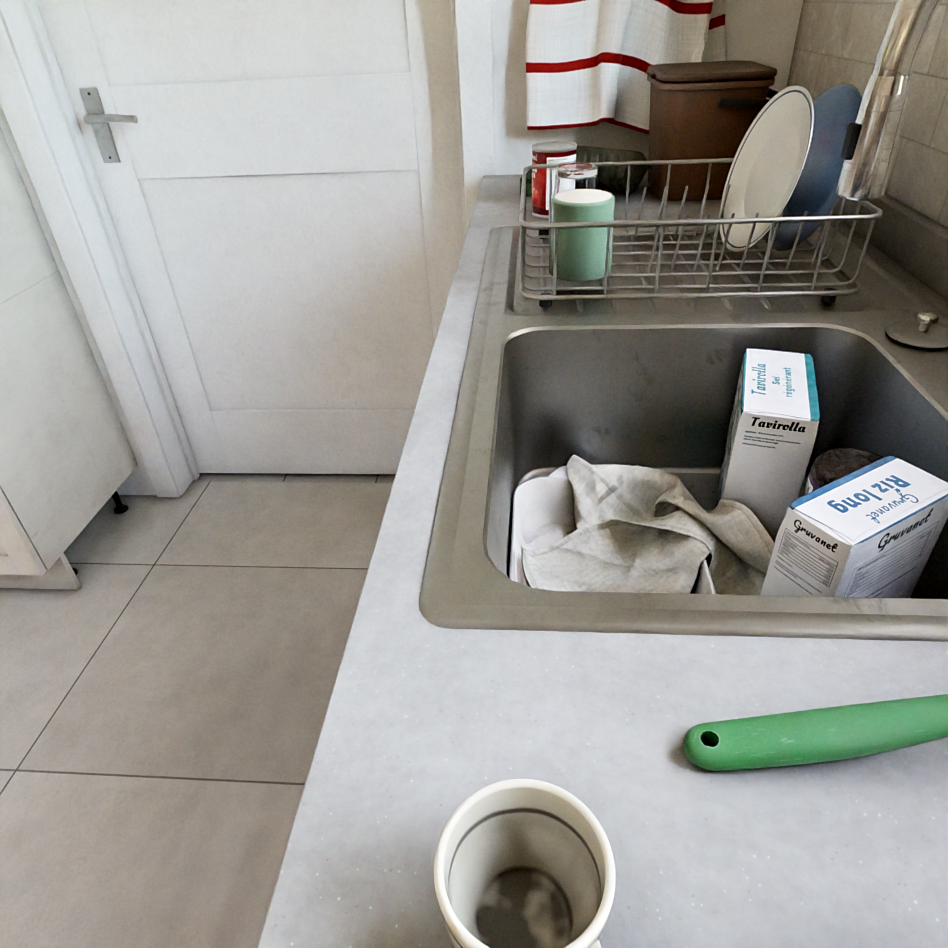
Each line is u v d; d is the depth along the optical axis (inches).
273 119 61.21
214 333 74.50
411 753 13.55
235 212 66.64
